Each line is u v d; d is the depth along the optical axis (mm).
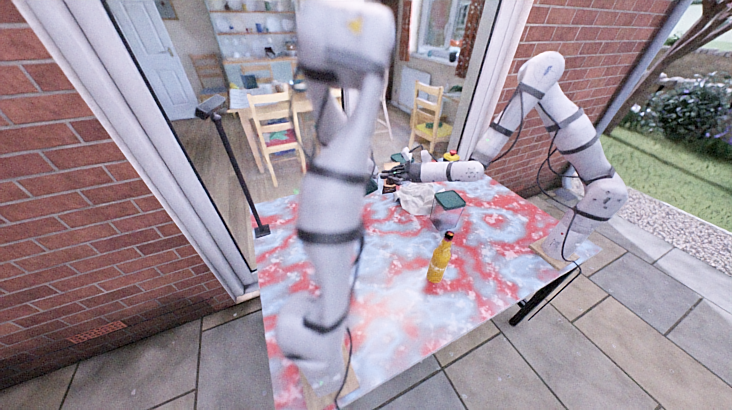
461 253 888
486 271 827
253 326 1374
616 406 1106
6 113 610
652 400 1123
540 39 1228
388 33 256
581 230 751
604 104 1924
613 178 674
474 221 1027
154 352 1257
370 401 1115
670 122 3550
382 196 1157
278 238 933
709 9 2571
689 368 1229
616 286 1612
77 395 1105
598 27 1355
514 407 1103
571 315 1450
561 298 1538
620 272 1702
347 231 305
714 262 1783
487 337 1346
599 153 663
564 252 822
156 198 901
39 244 824
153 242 1002
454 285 782
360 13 239
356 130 275
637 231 2036
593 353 1285
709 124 3416
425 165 815
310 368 412
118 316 1154
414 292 760
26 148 666
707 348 1305
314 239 297
